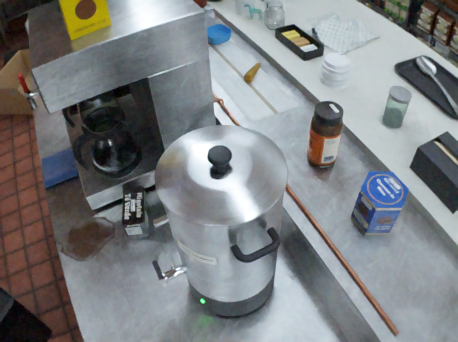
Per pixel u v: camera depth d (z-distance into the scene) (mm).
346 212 925
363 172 1005
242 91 1249
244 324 913
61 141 1374
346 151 1058
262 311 934
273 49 1366
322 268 860
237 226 607
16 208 2312
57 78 801
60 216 1148
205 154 673
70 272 1018
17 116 2958
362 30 1447
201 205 611
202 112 1090
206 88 1036
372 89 1197
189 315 934
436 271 799
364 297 777
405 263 822
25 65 3295
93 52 804
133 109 1353
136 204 1075
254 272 758
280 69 1313
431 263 815
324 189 974
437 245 844
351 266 828
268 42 1401
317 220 914
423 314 735
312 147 982
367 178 848
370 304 765
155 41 863
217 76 1311
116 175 1148
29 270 2012
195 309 944
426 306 746
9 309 1424
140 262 1038
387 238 869
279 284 981
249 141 697
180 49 912
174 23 853
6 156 2643
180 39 892
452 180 836
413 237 865
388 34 1446
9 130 2845
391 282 794
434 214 871
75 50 784
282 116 1162
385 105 1143
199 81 1009
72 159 1291
